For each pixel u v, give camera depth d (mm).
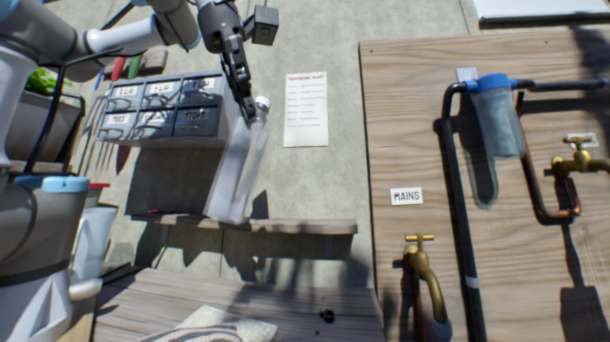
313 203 519
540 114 489
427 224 453
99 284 289
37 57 234
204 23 274
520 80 450
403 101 550
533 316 371
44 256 235
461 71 549
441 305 305
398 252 444
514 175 456
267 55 673
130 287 391
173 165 598
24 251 218
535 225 419
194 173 582
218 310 331
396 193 481
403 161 503
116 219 568
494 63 548
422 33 627
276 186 543
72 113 664
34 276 224
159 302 351
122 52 333
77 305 301
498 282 398
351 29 663
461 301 396
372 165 511
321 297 389
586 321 353
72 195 271
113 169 621
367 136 537
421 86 556
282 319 325
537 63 531
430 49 586
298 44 670
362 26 661
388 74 579
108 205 585
